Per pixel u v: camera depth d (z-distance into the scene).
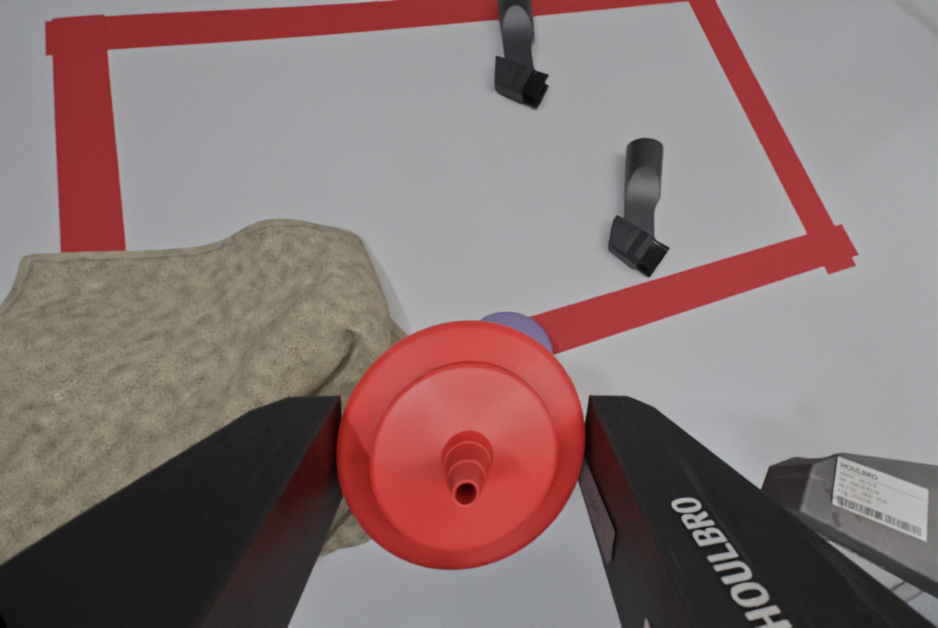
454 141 0.391
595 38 0.459
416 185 0.372
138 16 0.373
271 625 0.063
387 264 0.346
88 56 0.355
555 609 0.295
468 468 0.065
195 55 0.372
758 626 0.052
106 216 0.320
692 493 0.073
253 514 0.060
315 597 0.274
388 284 0.342
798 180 0.449
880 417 0.383
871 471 0.084
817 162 0.462
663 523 0.066
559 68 0.438
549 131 0.413
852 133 0.484
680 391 0.357
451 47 0.423
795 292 0.407
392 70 0.403
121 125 0.343
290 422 0.079
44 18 0.358
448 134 0.392
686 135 0.441
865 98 0.504
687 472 0.078
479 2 0.446
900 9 0.565
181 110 0.355
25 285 0.294
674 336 0.371
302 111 0.374
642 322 0.370
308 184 0.355
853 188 0.459
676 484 0.075
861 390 0.388
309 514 0.075
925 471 0.084
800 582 0.059
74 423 0.248
